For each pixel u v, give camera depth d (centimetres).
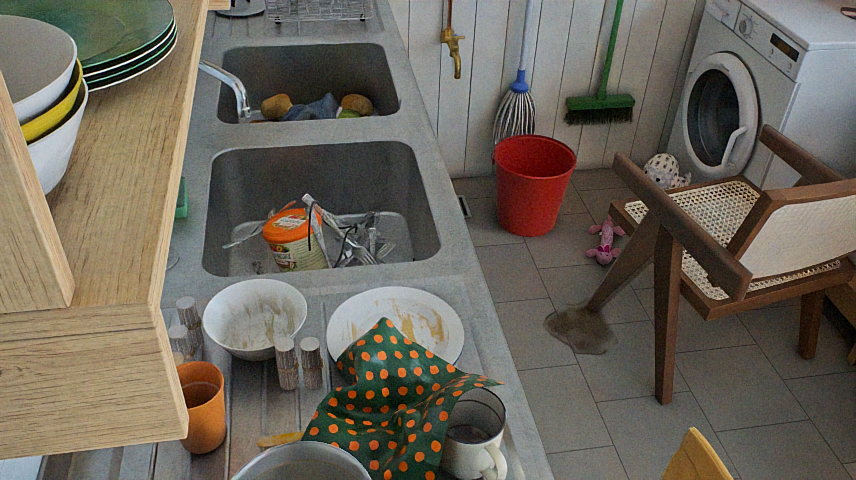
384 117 161.7
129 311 39.8
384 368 98.0
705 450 109.0
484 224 281.6
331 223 144.5
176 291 115.9
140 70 57.3
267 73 193.1
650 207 201.7
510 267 262.3
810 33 221.0
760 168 242.9
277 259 140.9
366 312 111.3
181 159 53.2
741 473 198.6
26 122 39.9
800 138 235.9
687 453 113.3
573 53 279.7
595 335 237.2
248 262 149.8
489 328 112.0
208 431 90.7
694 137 277.5
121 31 61.1
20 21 46.5
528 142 280.1
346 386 95.5
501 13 264.8
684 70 292.9
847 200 171.7
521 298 249.8
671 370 212.0
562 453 201.6
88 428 44.9
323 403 96.0
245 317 110.4
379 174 159.0
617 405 215.3
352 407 96.7
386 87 187.3
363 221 154.8
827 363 231.4
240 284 109.5
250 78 193.0
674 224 193.1
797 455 203.9
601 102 287.7
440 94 280.6
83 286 40.4
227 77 123.4
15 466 76.4
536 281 256.9
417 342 107.3
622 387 220.7
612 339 236.2
